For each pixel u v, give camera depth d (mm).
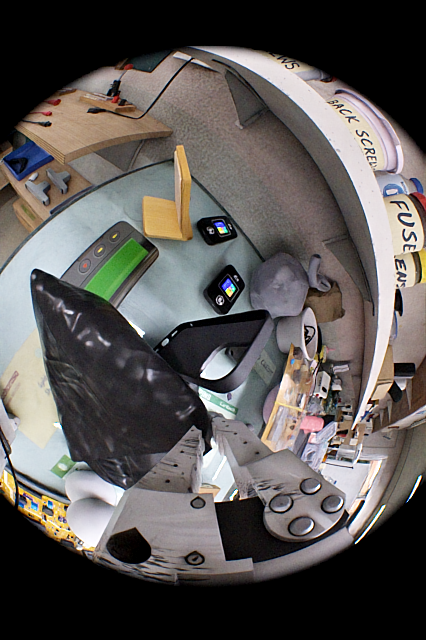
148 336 213
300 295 277
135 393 93
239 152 210
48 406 112
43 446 87
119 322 104
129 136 135
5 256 384
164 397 93
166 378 97
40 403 106
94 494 76
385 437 1423
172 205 235
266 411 318
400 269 101
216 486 217
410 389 325
